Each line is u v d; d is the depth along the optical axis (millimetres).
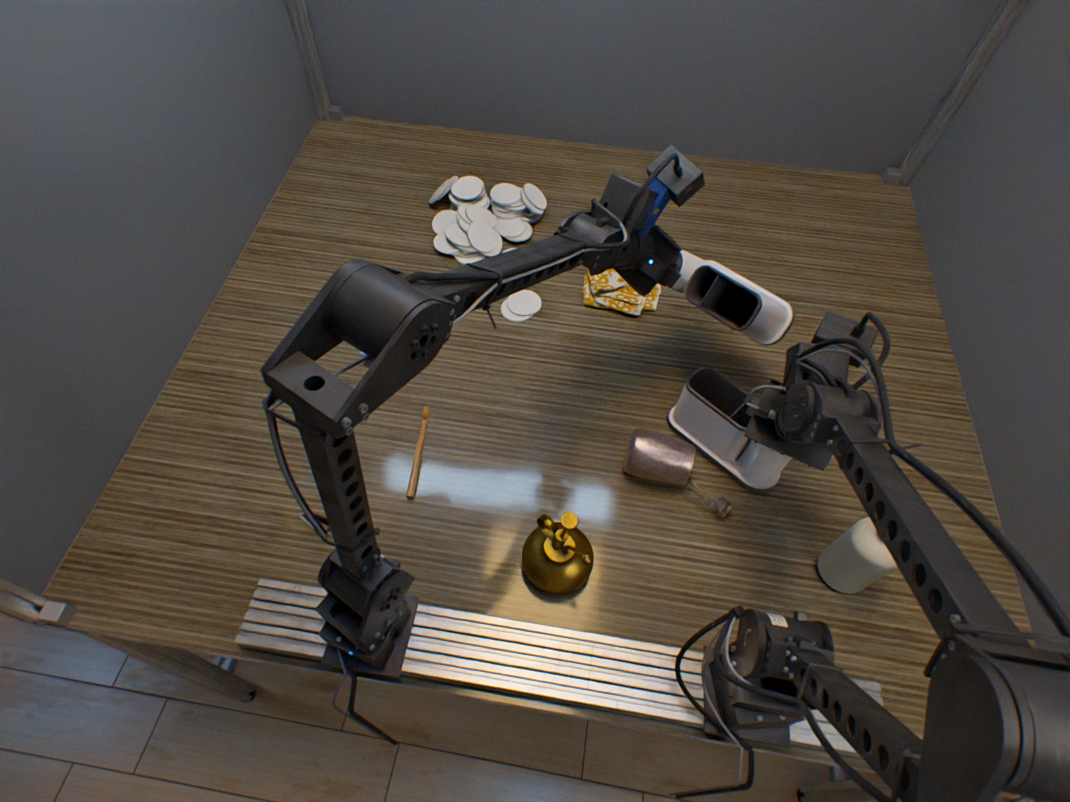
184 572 972
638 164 1543
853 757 854
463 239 1339
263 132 1367
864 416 685
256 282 1304
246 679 1644
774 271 1352
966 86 1315
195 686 1634
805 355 742
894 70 1336
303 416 503
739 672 767
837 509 1052
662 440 1026
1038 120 1100
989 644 399
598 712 876
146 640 917
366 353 513
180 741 1566
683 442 1038
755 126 1480
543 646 894
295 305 1272
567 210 1446
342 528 640
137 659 1667
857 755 846
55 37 840
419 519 1026
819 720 852
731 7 1284
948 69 1320
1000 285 1130
